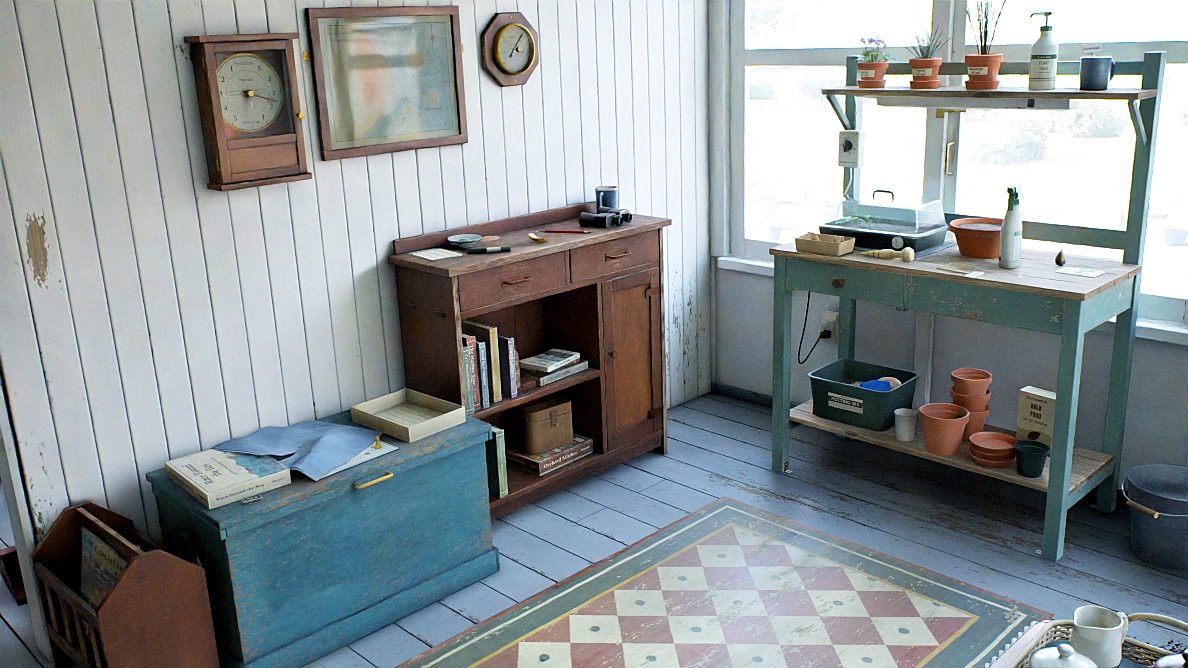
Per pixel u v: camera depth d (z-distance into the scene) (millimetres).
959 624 2697
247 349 2932
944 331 3647
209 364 2861
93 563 2542
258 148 2770
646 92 3880
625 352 3606
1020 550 3057
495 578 3023
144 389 2746
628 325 3593
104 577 2499
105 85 2546
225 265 2843
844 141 3562
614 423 3620
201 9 2679
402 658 2652
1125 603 2764
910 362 3772
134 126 2612
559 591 2935
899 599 2824
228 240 2836
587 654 2633
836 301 3942
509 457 3547
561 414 3541
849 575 2956
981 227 3242
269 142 2782
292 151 2840
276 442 2812
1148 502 2893
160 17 2609
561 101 3598
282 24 2837
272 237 2926
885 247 3325
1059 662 1463
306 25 2887
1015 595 2824
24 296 2501
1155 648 1549
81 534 2630
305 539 2587
